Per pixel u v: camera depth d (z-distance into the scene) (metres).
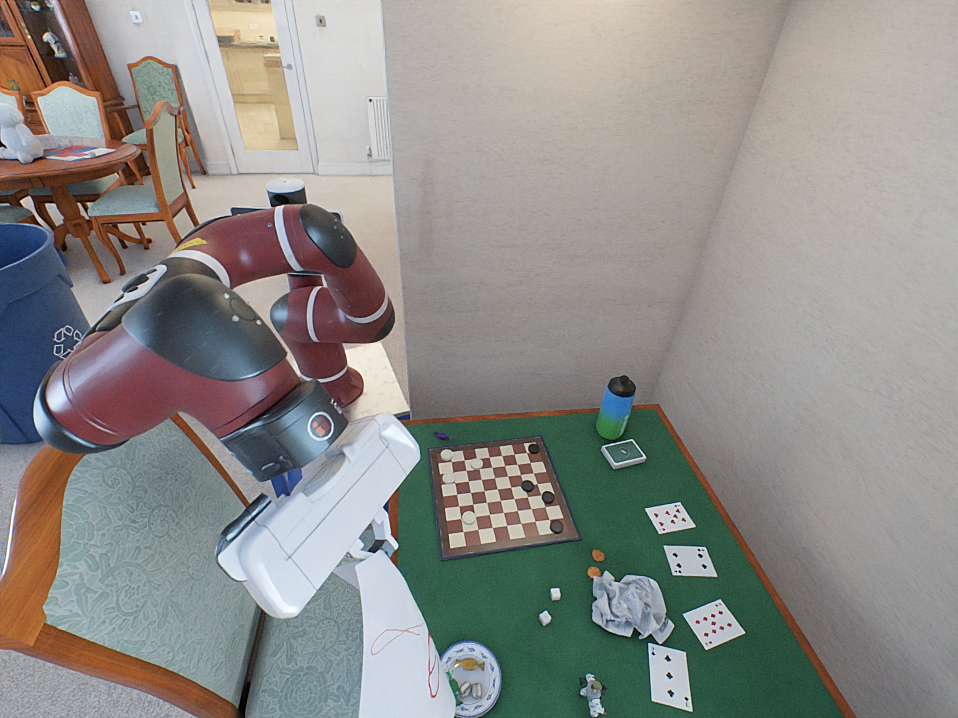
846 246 0.925
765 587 0.916
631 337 1.551
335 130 4.937
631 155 1.187
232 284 0.686
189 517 0.859
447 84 1.042
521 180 1.192
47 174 2.674
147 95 4.565
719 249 1.313
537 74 1.052
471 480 1.094
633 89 1.095
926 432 0.795
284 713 0.913
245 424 0.377
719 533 1.006
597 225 1.292
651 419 1.279
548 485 1.089
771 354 1.138
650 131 1.157
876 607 0.900
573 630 0.841
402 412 1.330
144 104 4.592
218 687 0.855
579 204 1.249
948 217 0.746
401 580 0.470
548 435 1.220
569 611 0.867
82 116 3.414
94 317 2.830
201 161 5.110
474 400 1.638
